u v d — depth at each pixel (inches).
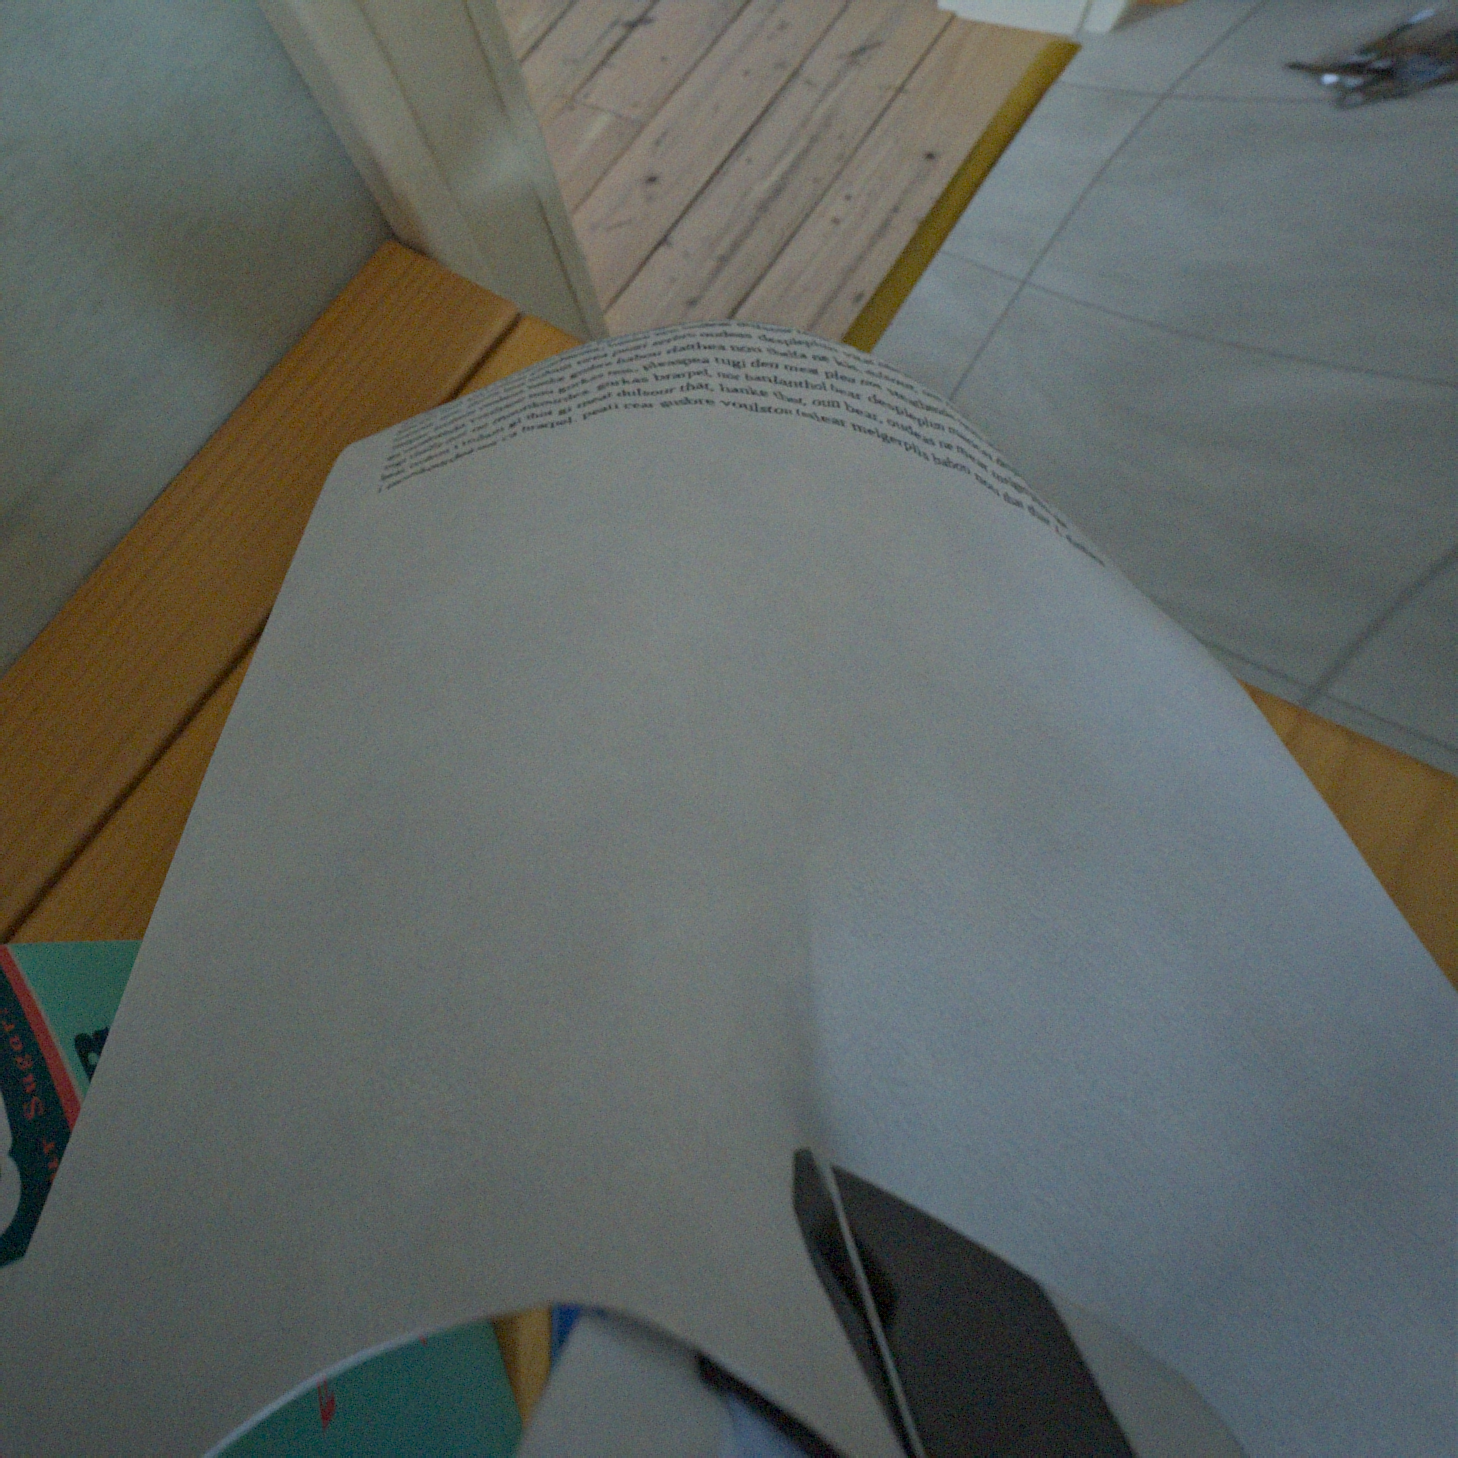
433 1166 2.78
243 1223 3.06
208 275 13.65
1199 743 6.61
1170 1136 4.38
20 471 12.84
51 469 13.21
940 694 5.30
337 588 6.78
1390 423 34.52
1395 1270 4.88
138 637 13.55
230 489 14.32
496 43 14.85
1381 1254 4.87
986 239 42.58
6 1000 6.07
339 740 5.00
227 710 12.42
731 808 3.84
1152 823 5.78
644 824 3.66
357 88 12.61
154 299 13.15
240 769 5.40
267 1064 3.41
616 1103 2.70
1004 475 7.41
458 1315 2.57
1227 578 33.16
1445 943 8.14
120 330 12.98
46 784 12.84
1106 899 5.03
